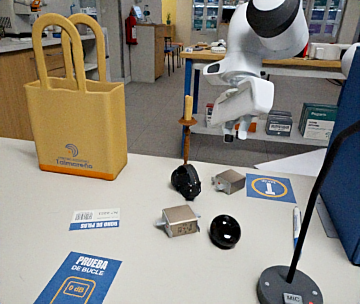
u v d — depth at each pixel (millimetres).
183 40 7966
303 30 583
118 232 486
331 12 6972
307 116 2215
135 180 637
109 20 4294
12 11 1909
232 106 636
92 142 599
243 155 2455
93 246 455
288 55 627
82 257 433
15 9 1908
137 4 4848
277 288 372
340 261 442
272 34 554
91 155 613
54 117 591
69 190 594
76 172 640
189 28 7805
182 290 387
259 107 550
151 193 593
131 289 386
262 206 565
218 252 452
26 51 1746
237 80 668
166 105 3713
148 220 516
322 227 513
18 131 1756
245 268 424
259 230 501
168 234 478
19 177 633
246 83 587
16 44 1628
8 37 1986
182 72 5826
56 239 466
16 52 1668
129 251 448
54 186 605
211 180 629
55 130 604
